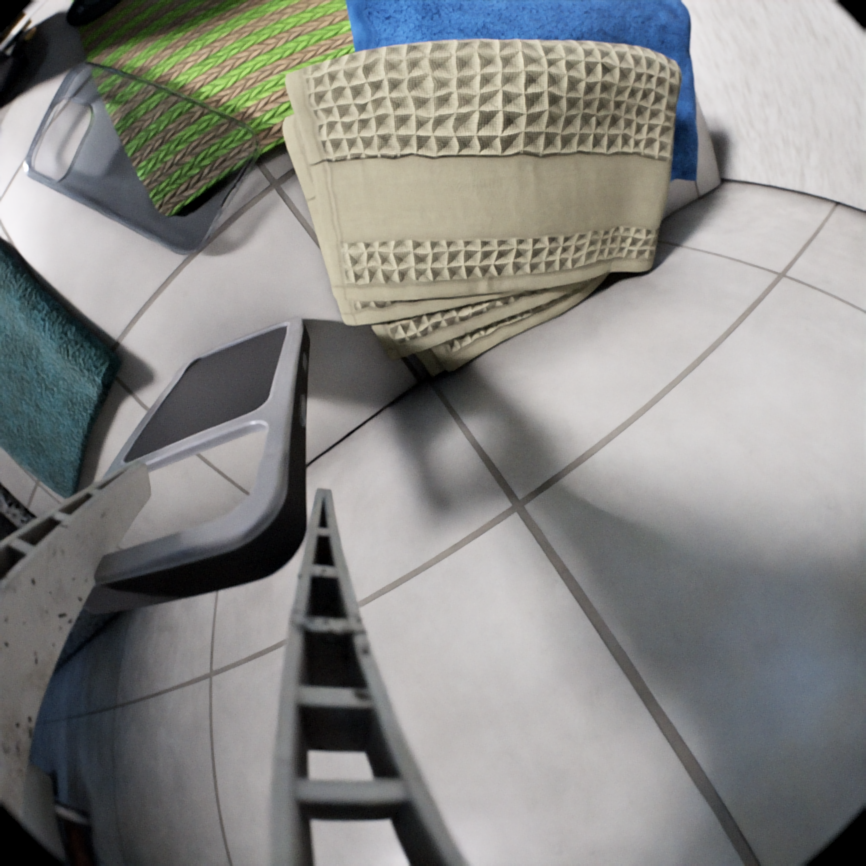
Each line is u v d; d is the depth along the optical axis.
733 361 0.114
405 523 0.154
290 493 0.067
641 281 0.182
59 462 0.154
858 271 0.083
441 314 0.188
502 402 0.176
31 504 0.160
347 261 0.161
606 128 0.100
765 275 0.127
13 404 0.122
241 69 0.097
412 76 0.085
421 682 0.098
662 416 0.120
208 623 0.173
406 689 0.099
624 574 0.092
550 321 0.202
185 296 0.153
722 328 0.127
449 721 0.084
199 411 0.107
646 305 0.166
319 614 0.058
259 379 0.117
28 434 0.135
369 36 0.083
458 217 0.137
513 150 0.106
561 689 0.077
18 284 0.093
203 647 0.159
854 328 0.077
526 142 0.103
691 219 0.200
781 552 0.064
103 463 0.176
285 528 0.062
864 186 0.073
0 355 0.104
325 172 0.129
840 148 0.073
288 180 0.142
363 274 0.164
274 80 0.107
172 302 0.151
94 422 0.159
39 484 0.158
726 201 0.192
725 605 0.067
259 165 0.133
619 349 0.156
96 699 0.169
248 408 0.099
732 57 0.100
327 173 0.129
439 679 0.097
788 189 0.156
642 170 0.119
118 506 0.060
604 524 0.106
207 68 0.089
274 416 0.089
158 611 0.214
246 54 0.092
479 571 0.119
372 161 0.120
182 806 0.073
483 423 0.173
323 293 0.179
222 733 0.108
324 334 0.191
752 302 0.124
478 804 0.060
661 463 0.108
